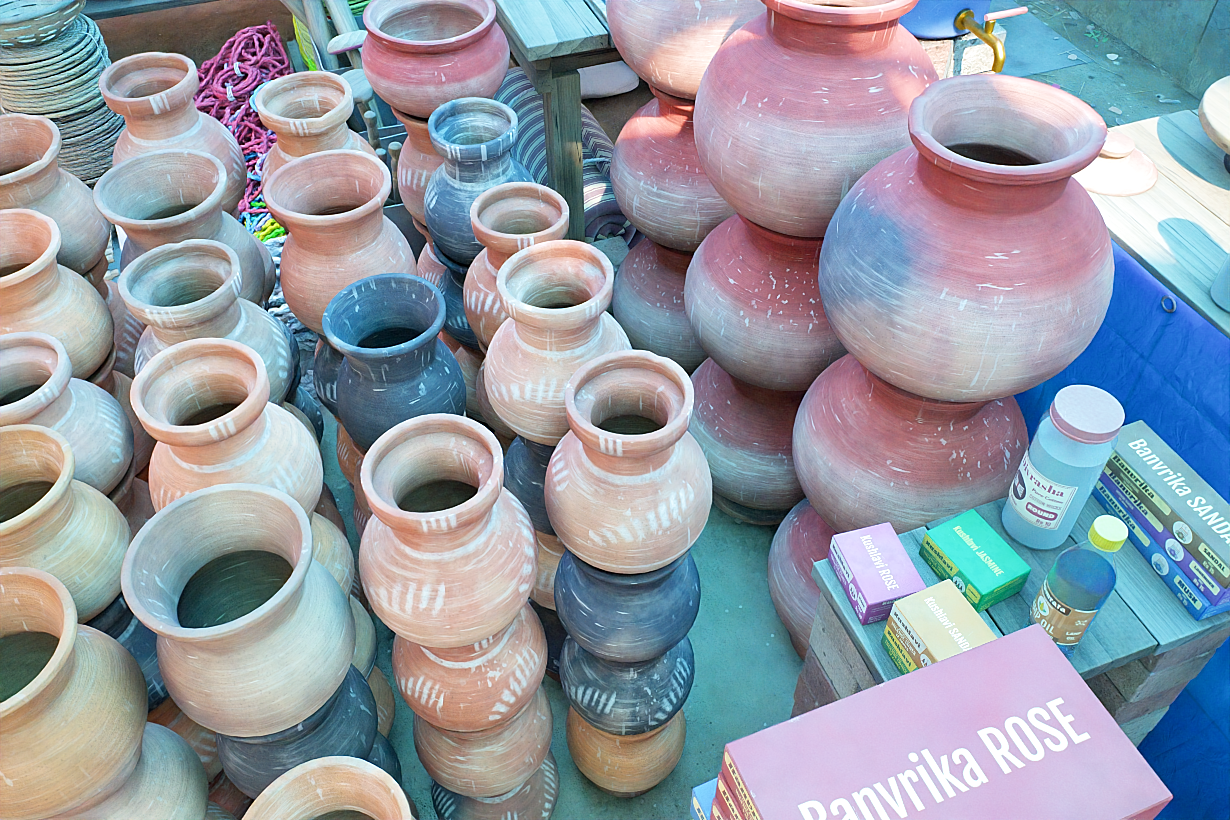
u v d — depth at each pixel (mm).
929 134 1089
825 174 1343
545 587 1523
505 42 1626
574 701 1414
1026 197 1077
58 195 1458
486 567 1047
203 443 1066
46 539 1069
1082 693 701
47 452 1103
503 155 1508
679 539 1121
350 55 2222
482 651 1186
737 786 675
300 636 1022
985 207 1091
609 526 1096
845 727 684
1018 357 1128
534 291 1257
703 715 1720
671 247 1930
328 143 1515
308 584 1050
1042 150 1159
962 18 1784
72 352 1358
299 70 2859
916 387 1203
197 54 3211
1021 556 1208
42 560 1069
